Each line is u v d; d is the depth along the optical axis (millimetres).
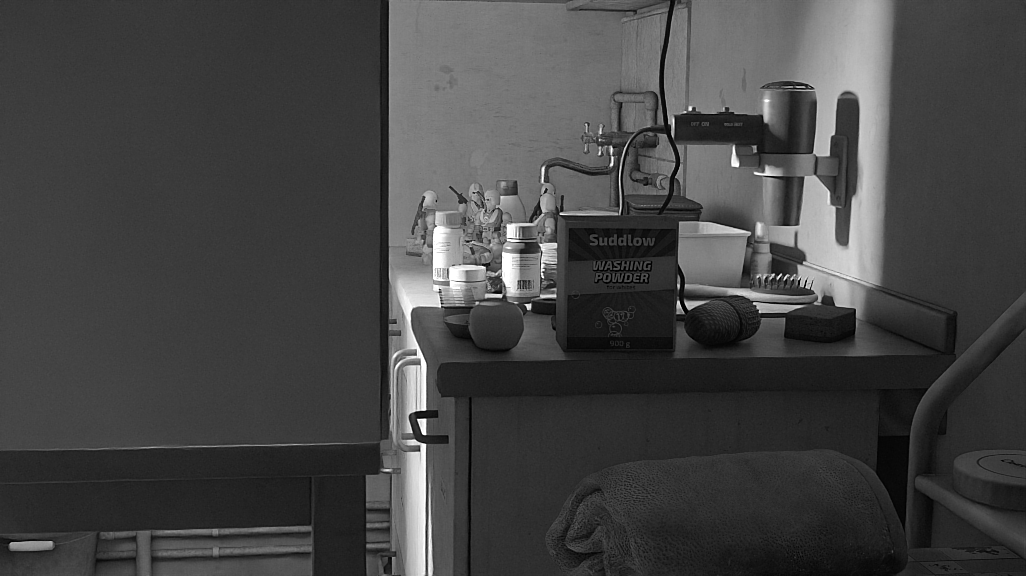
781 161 1862
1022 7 1425
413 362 1963
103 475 973
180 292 957
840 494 892
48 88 927
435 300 1940
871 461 1593
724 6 2447
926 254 1651
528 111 3205
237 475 986
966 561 951
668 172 2803
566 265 1542
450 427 1550
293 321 971
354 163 962
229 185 952
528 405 1522
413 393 2109
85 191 939
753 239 2295
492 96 3188
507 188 2483
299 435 983
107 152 938
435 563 1751
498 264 2369
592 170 2954
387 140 969
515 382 1503
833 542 866
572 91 3214
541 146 3221
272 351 972
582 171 2952
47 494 979
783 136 1858
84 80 929
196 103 942
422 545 1956
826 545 863
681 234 2022
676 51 2735
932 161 1633
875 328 1750
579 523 906
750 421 1564
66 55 926
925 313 1618
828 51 1958
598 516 885
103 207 942
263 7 939
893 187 1743
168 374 964
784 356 1549
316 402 981
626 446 1546
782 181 1878
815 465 916
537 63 3193
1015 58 1440
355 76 954
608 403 1536
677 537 828
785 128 1856
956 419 1577
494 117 3195
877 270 1794
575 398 1529
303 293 969
